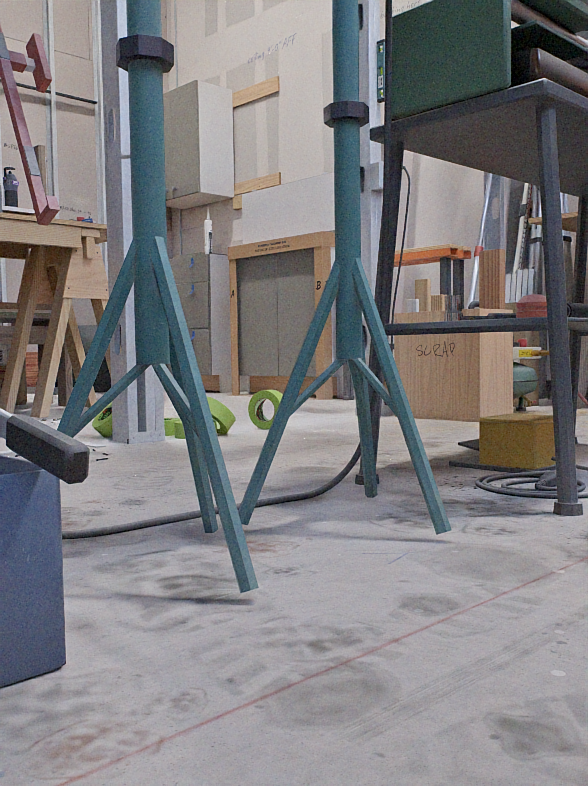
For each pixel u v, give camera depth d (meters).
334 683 0.613
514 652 0.669
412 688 0.601
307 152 5.055
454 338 2.776
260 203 4.535
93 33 5.769
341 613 0.775
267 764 0.494
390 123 1.347
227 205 5.668
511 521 1.171
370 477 1.316
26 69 2.474
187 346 0.869
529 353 3.057
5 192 3.519
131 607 0.803
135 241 0.902
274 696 0.591
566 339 1.221
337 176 1.140
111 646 0.697
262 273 4.439
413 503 1.319
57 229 3.197
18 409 3.730
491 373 2.759
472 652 0.671
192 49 5.875
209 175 5.418
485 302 2.866
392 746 0.514
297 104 5.099
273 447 1.135
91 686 0.614
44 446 0.591
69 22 5.634
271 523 1.183
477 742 0.518
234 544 0.817
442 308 3.006
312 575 0.907
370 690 0.599
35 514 0.626
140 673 0.638
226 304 4.951
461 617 0.758
